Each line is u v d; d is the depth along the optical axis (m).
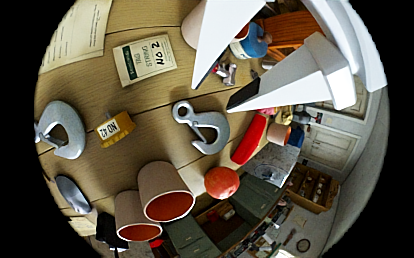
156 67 0.136
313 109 1.691
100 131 0.079
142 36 0.117
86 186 0.091
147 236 0.106
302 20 0.136
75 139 0.074
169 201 0.160
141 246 0.323
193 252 0.682
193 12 0.105
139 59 0.120
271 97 0.051
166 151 0.184
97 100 0.101
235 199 1.439
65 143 0.069
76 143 0.075
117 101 0.121
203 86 0.200
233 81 0.208
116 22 0.085
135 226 0.116
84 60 0.074
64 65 0.053
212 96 0.217
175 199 0.164
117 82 0.115
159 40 0.129
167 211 0.137
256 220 1.113
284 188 1.386
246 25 0.130
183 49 0.161
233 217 1.510
